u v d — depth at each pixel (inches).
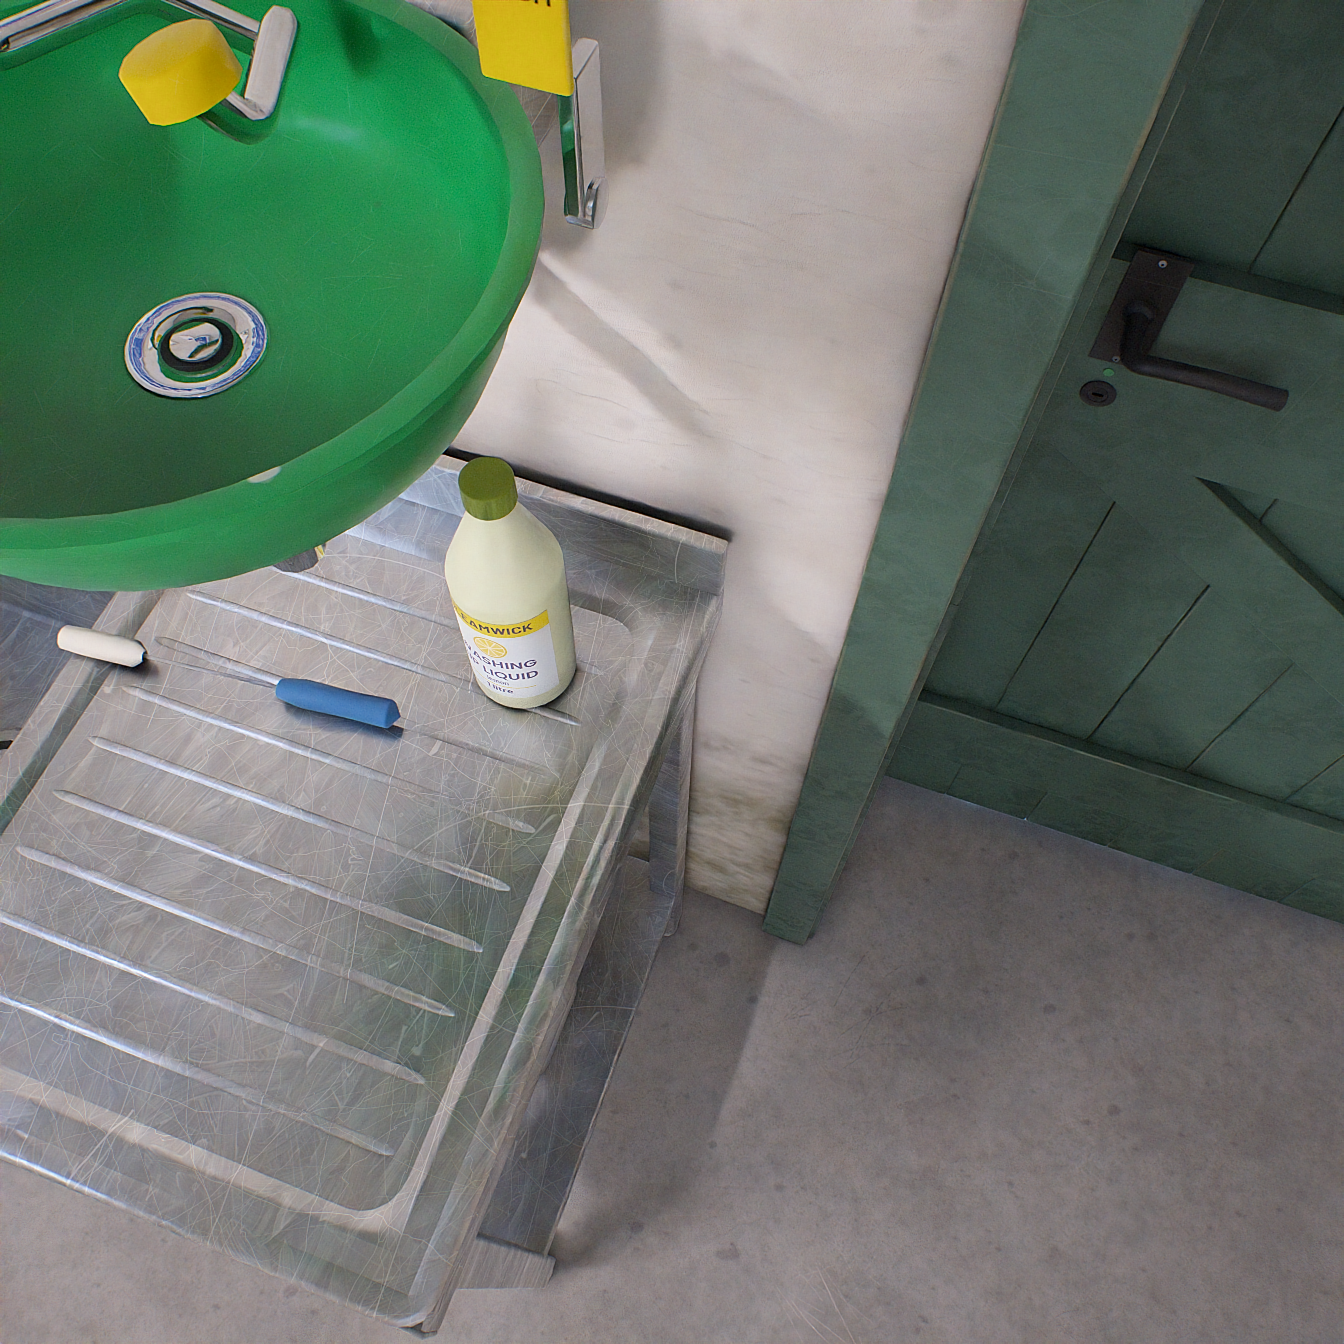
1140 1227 58.95
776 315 26.79
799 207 23.94
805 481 31.66
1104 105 19.17
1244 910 66.80
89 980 30.24
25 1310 56.65
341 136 20.54
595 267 27.43
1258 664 48.85
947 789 69.07
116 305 19.30
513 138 17.15
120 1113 28.71
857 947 65.52
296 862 31.82
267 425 18.12
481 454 35.97
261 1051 29.45
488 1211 51.74
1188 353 35.89
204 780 32.82
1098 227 21.10
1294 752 53.36
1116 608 48.95
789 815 52.81
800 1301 57.20
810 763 44.72
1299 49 28.26
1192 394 37.16
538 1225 51.50
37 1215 58.63
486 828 32.34
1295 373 35.16
